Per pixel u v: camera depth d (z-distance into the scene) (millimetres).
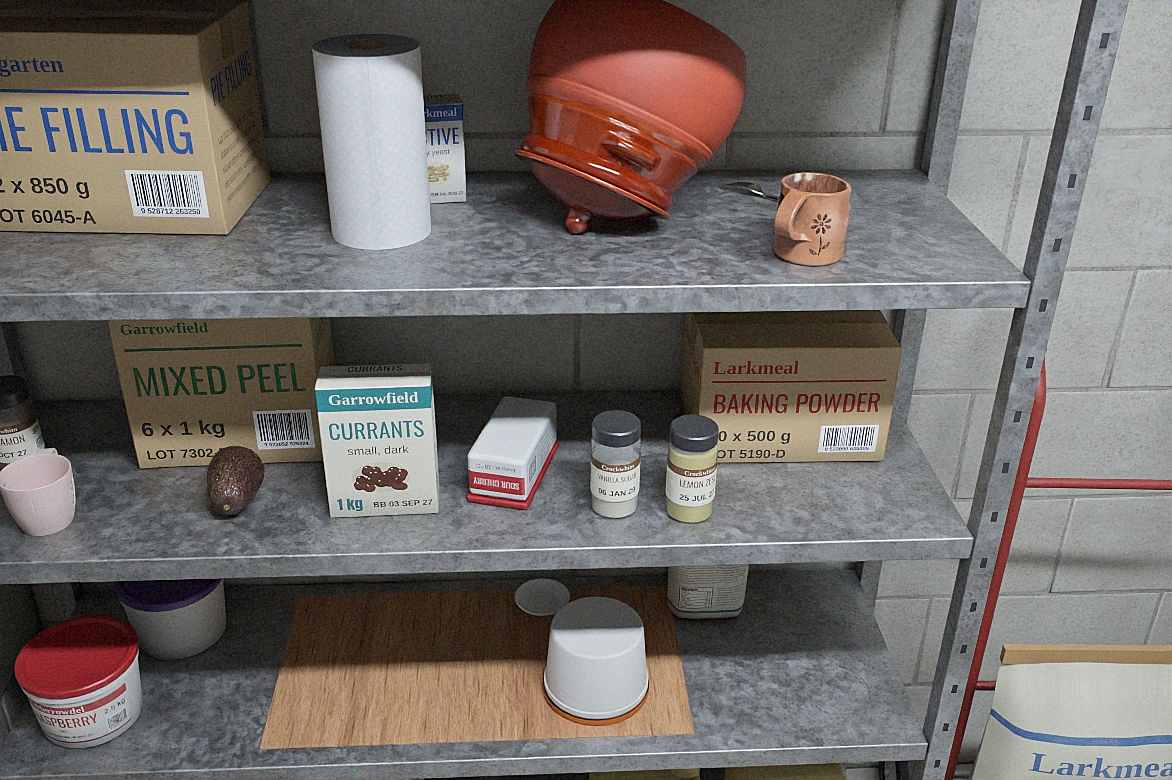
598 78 1272
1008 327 1816
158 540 1458
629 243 1391
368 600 1938
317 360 1557
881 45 1583
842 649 1847
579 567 1470
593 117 1288
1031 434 1655
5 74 1301
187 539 1461
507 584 1982
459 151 1476
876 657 1831
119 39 1279
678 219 1466
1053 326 1820
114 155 1346
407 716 1704
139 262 1319
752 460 1633
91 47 1284
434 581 1987
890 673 1799
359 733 1673
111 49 1285
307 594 1951
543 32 1329
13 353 1706
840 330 1594
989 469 1436
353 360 1776
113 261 1321
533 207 1499
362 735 1670
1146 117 1657
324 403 1418
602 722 1688
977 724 2261
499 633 1869
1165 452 1956
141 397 1545
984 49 1594
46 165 1353
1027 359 1352
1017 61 1605
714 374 1560
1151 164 1695
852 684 1777
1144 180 1707
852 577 2011
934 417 1893
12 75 1301
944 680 1607
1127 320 1823
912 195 1560
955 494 1976
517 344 1779
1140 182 1708
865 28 1570
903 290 1300
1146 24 1590
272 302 1261
